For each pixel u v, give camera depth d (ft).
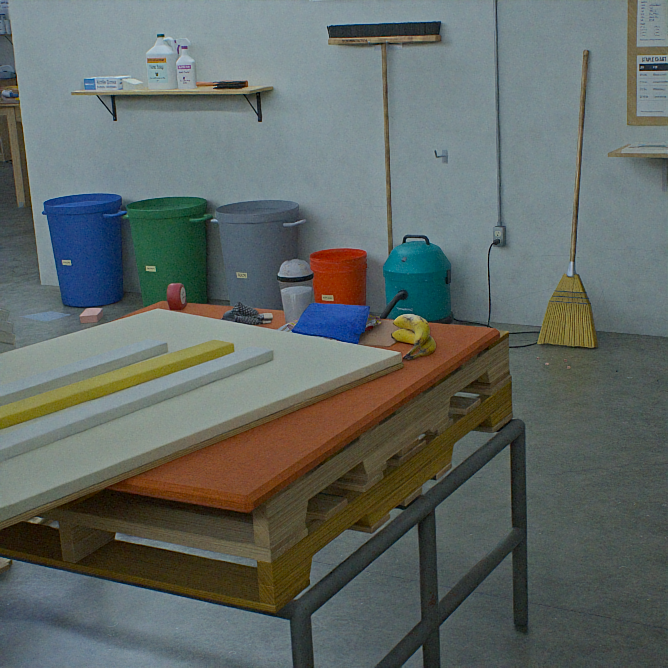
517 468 11.550
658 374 18.993
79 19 24.903
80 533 8.994
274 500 8.089
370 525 9.286
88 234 24.477
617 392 18.298
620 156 19.476
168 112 24.456
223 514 8.643
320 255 22.895
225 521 8.528
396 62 21.931
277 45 22.955
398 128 22.228
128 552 9.101
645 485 14.999
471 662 11.371
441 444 10.242
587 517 14.219
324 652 11.678
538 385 18.796
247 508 7.716
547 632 11.811
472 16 21.073
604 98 20.370
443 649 11.616
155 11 24.016
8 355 10.554
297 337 10.612
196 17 23.619
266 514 8.033
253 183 23.942
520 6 20.644
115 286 25.089
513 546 11.483
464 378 10.568
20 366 10.222
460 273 22.364
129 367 9.744
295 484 8.278
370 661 11.481
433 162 22.074
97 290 24.854
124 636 12.167
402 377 9.815
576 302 20.493
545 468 15.673
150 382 9.348
